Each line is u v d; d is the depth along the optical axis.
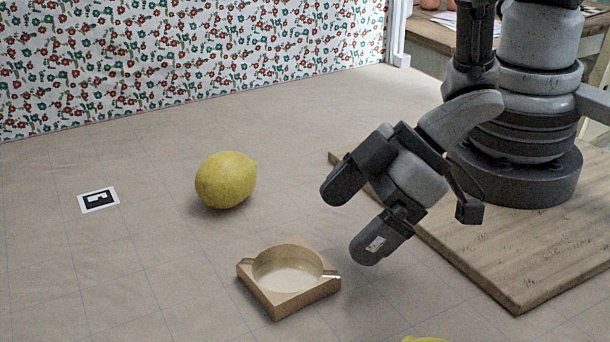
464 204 0.545
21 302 0.556
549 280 0.543
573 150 0.692
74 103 0.914
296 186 0.747
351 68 1.168
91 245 0.639
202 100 1.027
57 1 0.826
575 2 0.565
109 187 0.754
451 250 0.590
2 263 0.612
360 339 0.505
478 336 0.504
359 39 1.142
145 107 0.980
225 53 1.007
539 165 0.660
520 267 0.562
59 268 0.603
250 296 0.559
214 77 1.020
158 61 0.951
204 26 0.962
